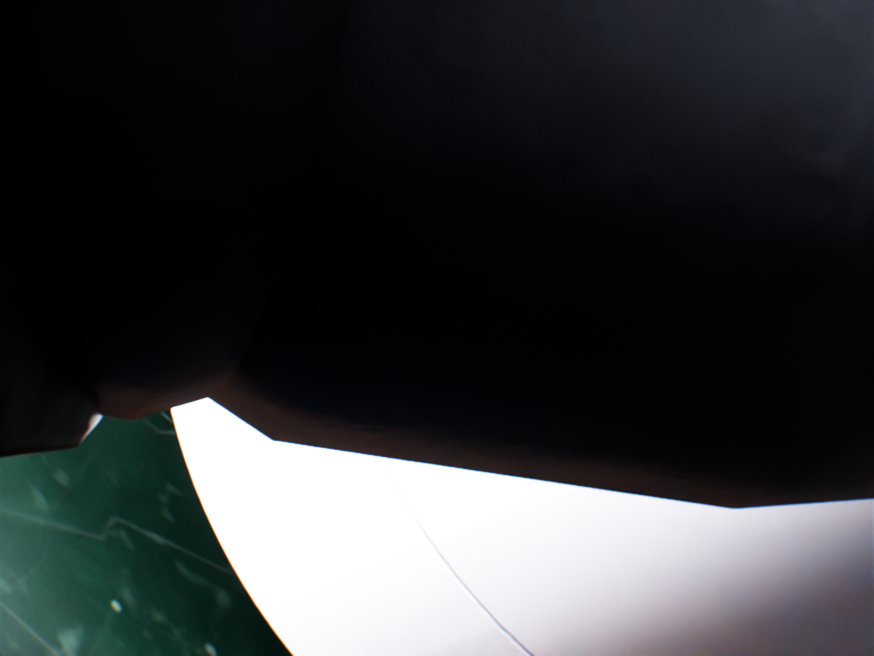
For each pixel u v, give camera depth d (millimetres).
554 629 87
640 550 84
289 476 89
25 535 90
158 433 105
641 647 87
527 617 87
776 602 85
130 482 100
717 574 84
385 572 88
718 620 86
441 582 87
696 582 84
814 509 81
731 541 82
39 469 94
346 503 88
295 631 91
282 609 91
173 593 97
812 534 82
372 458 87
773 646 87
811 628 86
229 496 91
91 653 89
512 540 85
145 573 96
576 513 84
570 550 85
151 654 92
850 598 84
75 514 94
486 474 85
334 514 89
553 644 88
